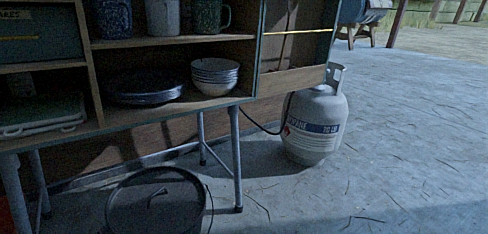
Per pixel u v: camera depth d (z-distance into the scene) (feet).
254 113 4.667
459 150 4.617
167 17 1.759
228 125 4.430
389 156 4.350
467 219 3.157
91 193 3.299
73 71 2.586
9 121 1.689
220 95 2.412
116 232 2.160
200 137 3.657
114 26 1.679
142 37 1.866
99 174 3.472
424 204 3.360
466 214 3.231
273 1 2.379
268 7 2.375
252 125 4.763
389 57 11.703
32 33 1.466
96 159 3.374
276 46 2.617
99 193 3.304
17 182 1.734
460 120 5.788
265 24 2.432
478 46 15.735
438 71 9.737
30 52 1.495
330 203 3.308
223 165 3.206
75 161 3.234
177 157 4.081
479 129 5.415
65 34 1.553
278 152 4.325
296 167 3.969
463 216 3.199
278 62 2.721
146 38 1.836
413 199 3.436
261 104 4.675
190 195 2.641
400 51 13.160
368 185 3.656
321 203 3.302
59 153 3.091
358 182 3.706
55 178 3.181
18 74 2.073
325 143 3.636
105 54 2.685
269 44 2.556
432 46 15.031
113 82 2.345
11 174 1.687
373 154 4.386
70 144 3.120
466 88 7.956
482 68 10.474
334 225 2.993
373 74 8.986
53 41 1.534
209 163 3.972
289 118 3.778
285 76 2.604
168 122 3.752
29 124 1.665
